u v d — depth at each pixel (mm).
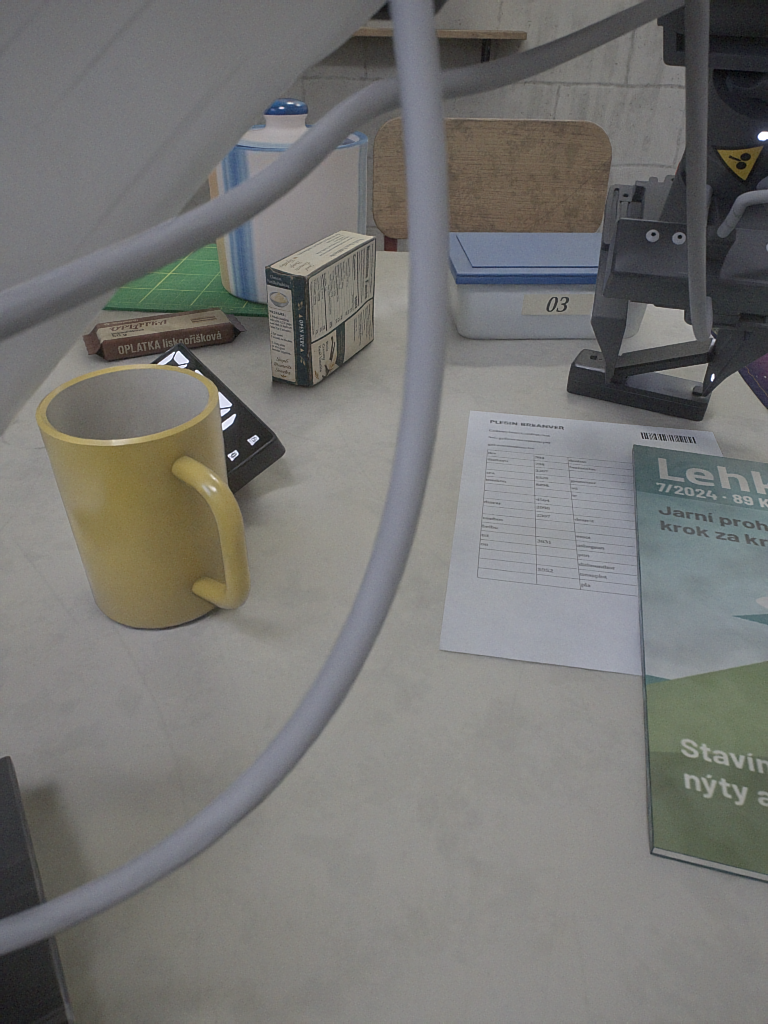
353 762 280
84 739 286
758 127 336
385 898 238
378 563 101
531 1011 212
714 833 252
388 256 828
